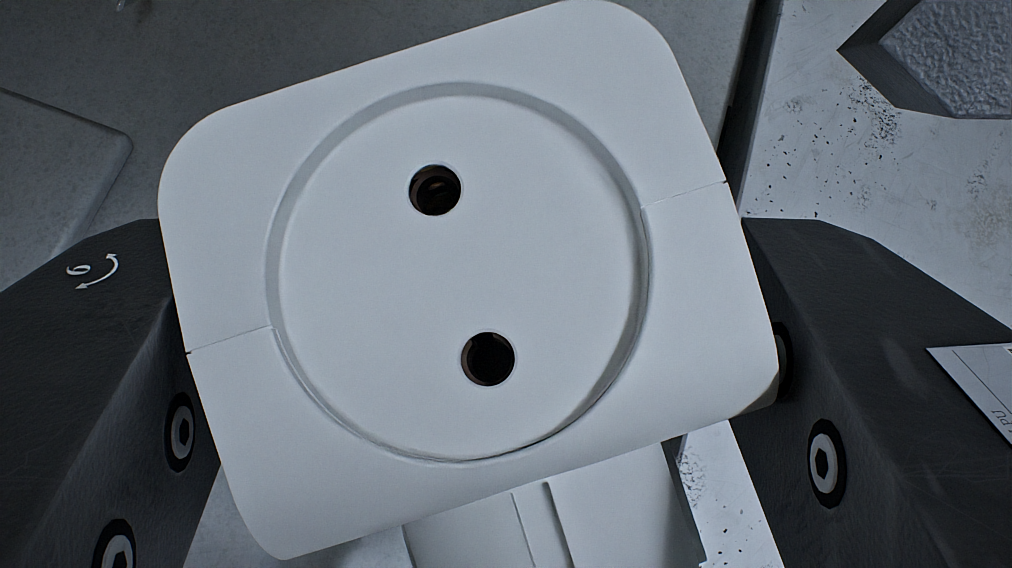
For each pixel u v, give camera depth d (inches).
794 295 3.20
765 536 11.98
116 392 2.58
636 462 3.43
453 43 3.20
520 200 3.29
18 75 12.67
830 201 14.18
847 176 14.42
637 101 3.14
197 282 3.08
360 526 3.13
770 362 3.07
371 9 14.23
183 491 3.17
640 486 3.40
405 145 3.32
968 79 2.68
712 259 3.06
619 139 3.12
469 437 3.17
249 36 13.63
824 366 2.85
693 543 3.83
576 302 3.23
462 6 14.58
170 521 3.02
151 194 12.41
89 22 13.20
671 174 3.09
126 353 2.75
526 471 3.13
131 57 13.12
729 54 15.28
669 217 3.07
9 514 2.10
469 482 3.09
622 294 3.23
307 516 3.03
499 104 3.34
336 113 3.17
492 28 3.21
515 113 3.33
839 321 3.04
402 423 3.18
